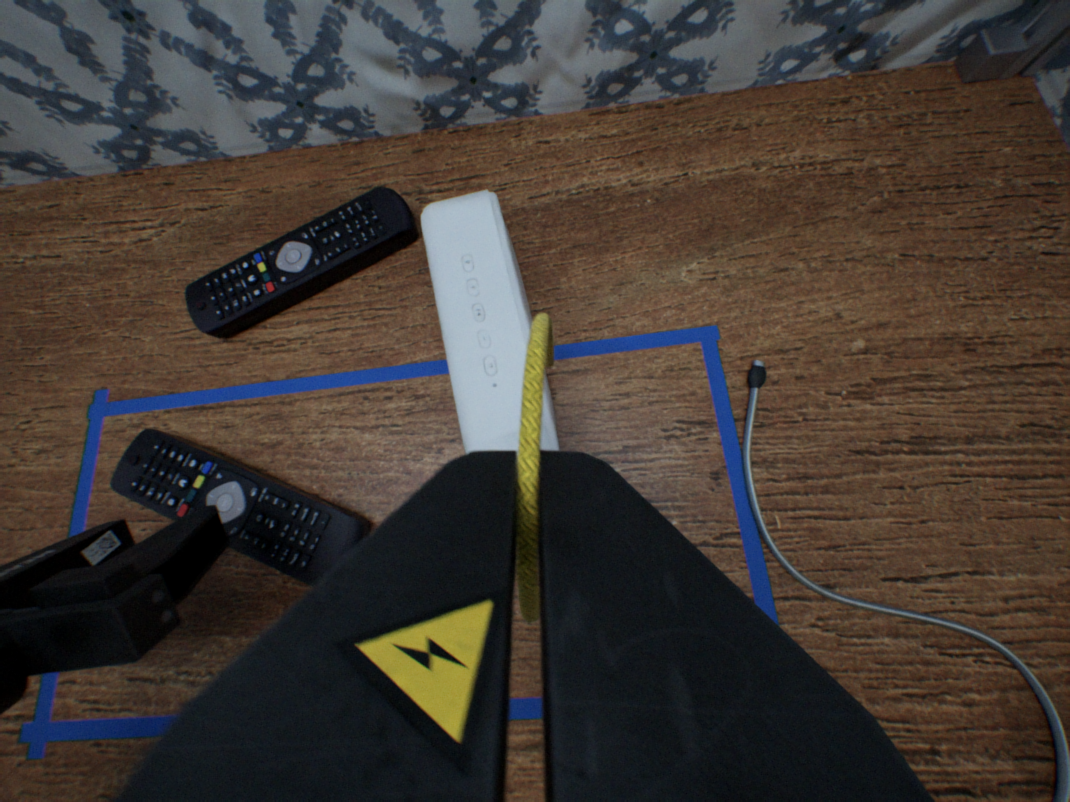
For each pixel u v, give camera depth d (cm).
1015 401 29.7
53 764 28.5
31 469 33.9
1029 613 26.5
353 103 36.2
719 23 32.5
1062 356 30.2
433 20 30.7
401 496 31.2
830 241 33.7
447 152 38.6
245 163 40.0
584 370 32.6
